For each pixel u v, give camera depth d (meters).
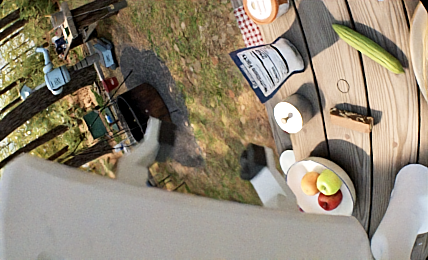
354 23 0.463
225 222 0.106
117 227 0.087
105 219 0.087
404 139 0.485
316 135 0.724
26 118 5.174
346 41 0.480
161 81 3.199
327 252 0.114
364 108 0.551
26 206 0.075
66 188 0.087
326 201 0.720
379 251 0.386
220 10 1.791
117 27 3.490
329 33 0.529
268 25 0.659
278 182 0.143
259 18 0.586
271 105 1.268
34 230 0.072
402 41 0.385
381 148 0.556
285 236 0.112
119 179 0.108
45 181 0.085
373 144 0.573
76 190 0.089
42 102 5.346
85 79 5.910
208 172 3.471
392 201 0.467
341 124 0.592
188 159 3.816
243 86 2.046
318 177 0.722
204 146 3.162
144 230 0.091
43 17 10.414
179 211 0.101
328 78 0.598
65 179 0.089
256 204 2.871
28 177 0.082
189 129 3.252
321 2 0.498
